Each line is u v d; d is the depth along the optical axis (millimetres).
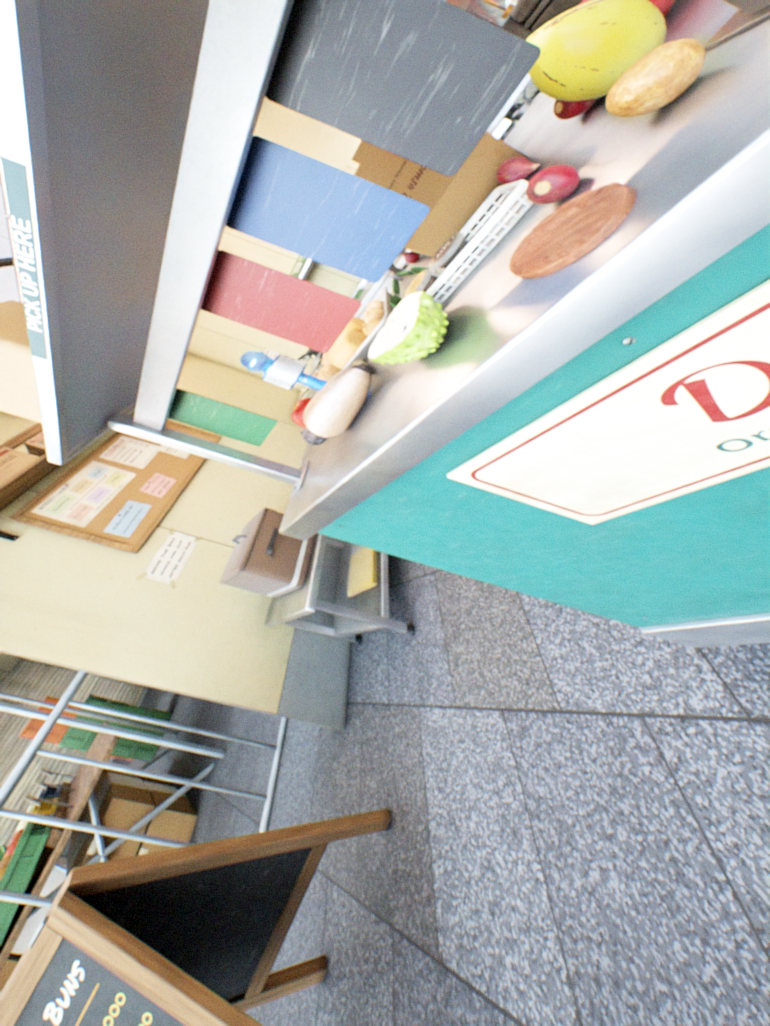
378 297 762
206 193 267
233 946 742
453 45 211
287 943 949
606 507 332
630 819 547
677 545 368
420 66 219
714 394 228
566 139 323
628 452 277
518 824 662
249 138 241
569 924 543
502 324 234
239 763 1713
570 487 319
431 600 1181
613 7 222
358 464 334
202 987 567
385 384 405
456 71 218
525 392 258
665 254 165
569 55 243
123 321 387
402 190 407
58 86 184
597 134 268
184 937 704
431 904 713
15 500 1478
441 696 951
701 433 252
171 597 1368
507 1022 543
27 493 1520
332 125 247
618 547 389
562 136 337
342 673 1346
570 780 632
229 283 349
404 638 1194
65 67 182
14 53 154
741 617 457
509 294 249
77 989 570
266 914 769
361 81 229
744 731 500
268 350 2850
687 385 227
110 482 1691
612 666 668
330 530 475
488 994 577
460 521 404
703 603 452
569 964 522
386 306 572
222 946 733
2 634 1114
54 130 196
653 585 439
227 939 737
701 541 356
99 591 1303
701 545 361
